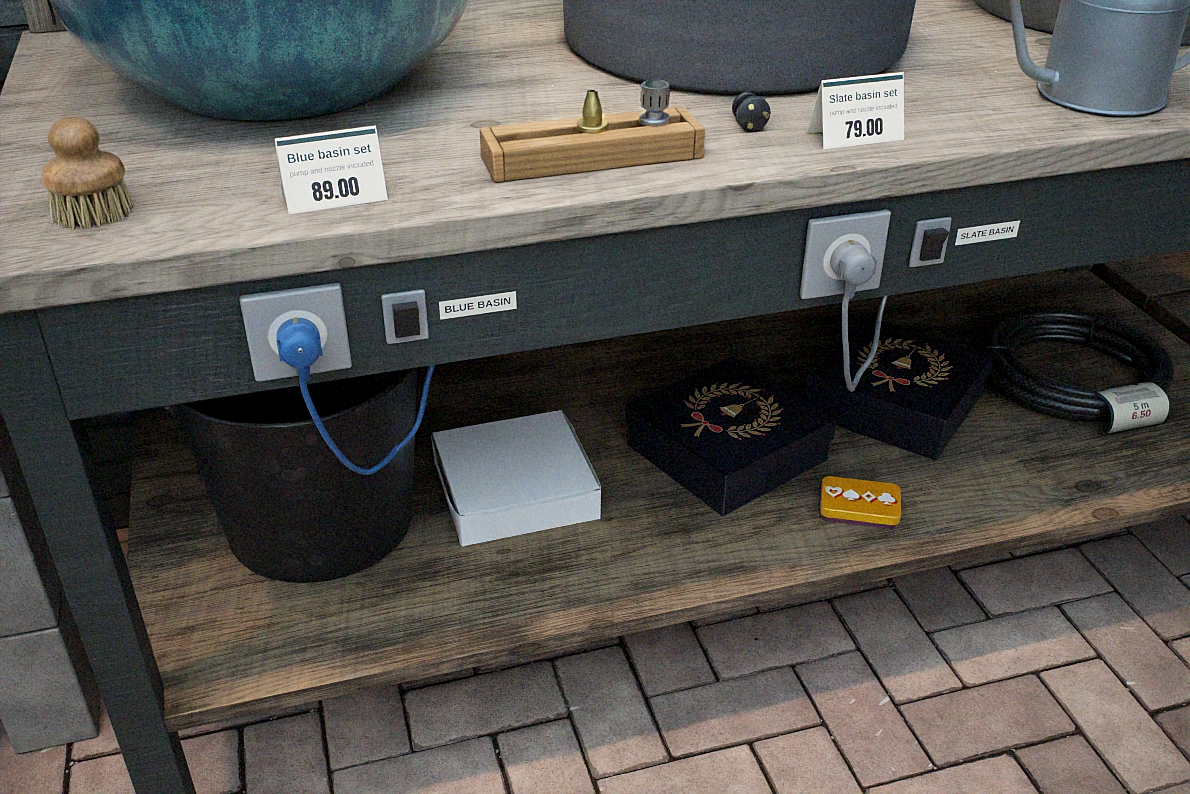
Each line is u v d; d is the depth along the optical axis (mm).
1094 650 1640
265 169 1070
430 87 1247
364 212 996
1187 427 1661
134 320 967
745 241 1096
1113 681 1587
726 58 1197
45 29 1398
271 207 1004
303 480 1286
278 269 967
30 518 1347
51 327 951
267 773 1463
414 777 1457
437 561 1429
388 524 1407
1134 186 1194
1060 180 1162
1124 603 1711
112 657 1161
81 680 1464
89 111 1188
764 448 1502
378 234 975
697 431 1533
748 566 1423
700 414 1564
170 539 1462
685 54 1205
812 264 1121
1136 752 1491
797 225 1103
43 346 962
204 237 957
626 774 1462
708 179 1053
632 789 1444
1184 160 1193
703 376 1640
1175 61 1177
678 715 1539
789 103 1210
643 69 1237
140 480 1559
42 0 1380
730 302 1130
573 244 1045
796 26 1179
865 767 1472
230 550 1445
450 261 1020
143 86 1131
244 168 1071
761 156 1096
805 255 1118
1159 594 1726
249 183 1044
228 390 1028
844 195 1086
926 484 1554
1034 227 1186
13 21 1404
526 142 1045
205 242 949
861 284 1151
